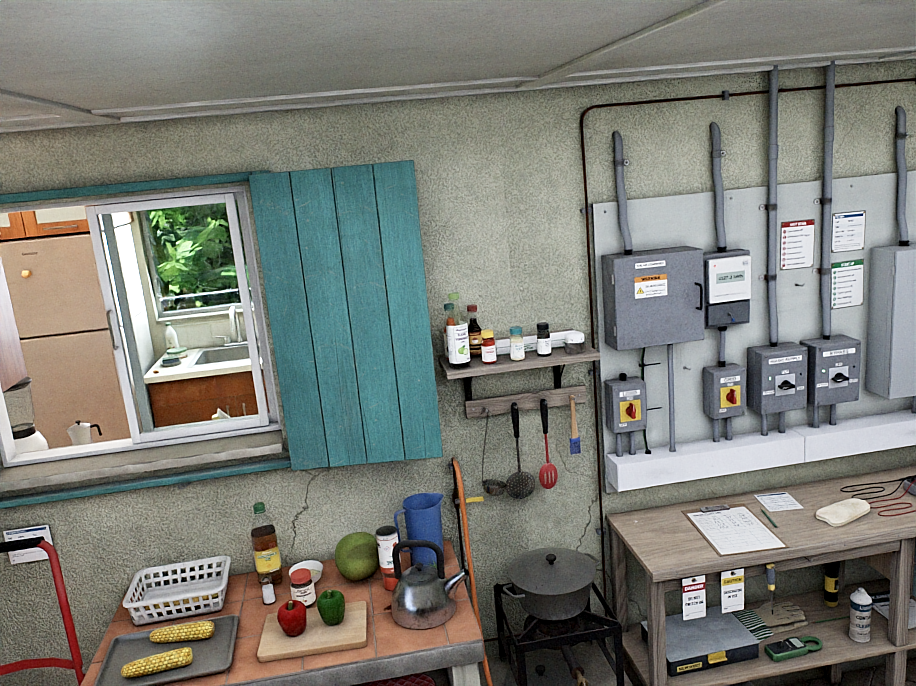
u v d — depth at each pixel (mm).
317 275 2219
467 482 2609
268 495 2507
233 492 2483
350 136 2300
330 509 2550
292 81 1661
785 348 2582
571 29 1281
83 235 3989
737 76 2453
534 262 2478
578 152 2420
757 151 2517
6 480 2335
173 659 2054
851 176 2586
